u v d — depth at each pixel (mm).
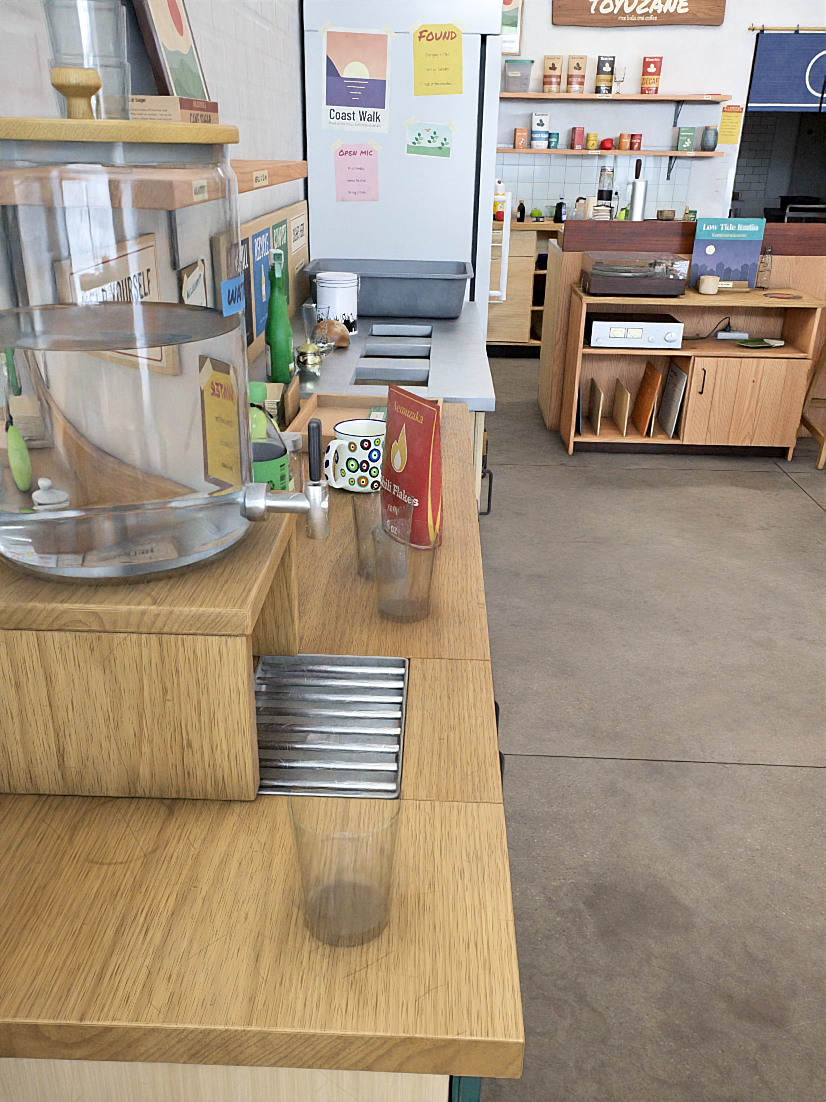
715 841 2046
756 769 2285
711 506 3954
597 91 6290
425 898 638
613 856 1995
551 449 4654
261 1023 547
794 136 9566
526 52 6342
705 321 4690
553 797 2170
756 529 3724
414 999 564
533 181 6655
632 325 4349
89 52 1183
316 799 731
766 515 3868
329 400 1775
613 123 6495
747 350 4410
